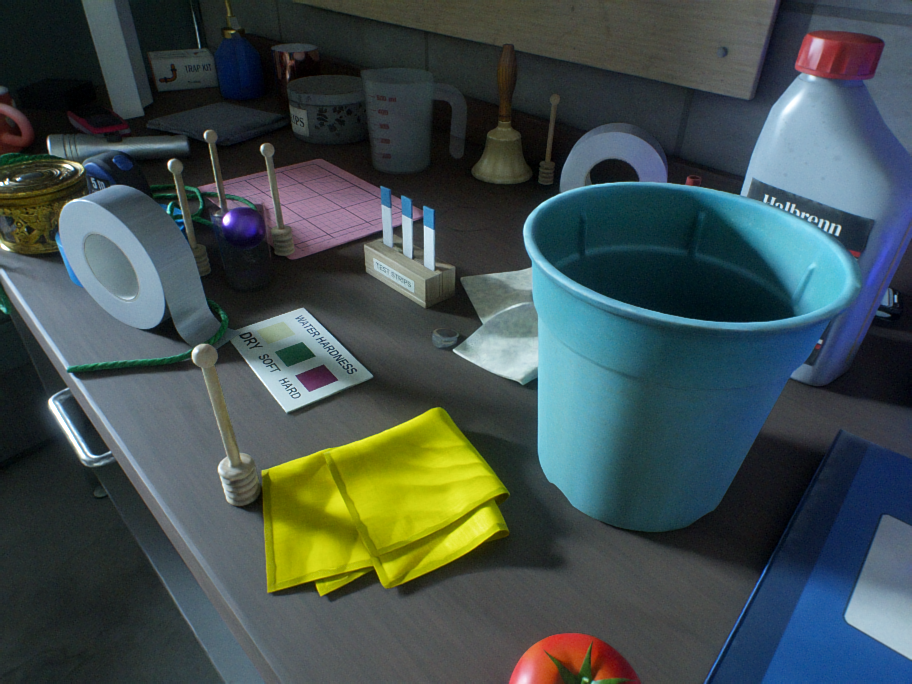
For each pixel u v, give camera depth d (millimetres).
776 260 358
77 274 520
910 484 378
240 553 346
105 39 938
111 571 1345
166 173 813
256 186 776
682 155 730
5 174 625
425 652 303
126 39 999
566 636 267
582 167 663
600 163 793
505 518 370
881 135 405
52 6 1277
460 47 918
